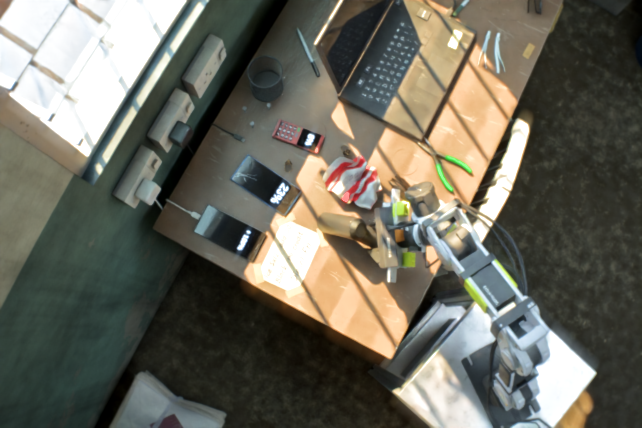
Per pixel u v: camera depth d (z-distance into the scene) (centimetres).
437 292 222.2
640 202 228.6
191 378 216.3
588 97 235.3
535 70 236.7
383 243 128.9
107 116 115.3
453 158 150.7
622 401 216.1
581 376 148.6
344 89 152.3
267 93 148.2
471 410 147.1
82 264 129.4
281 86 150.4
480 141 152.7
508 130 158.8
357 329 145.0
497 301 112.3
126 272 163.0
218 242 146.9
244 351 218.1
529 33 157.8
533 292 222.6
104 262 142.4
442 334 195.2
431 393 147.7
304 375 217.0
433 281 222.9
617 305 222.0
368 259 147.7
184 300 220.7
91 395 188.2
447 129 153.1
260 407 215.0
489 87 155.1
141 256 169.1
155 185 128.8
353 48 146.9
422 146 151.4
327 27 131.6
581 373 148.7
